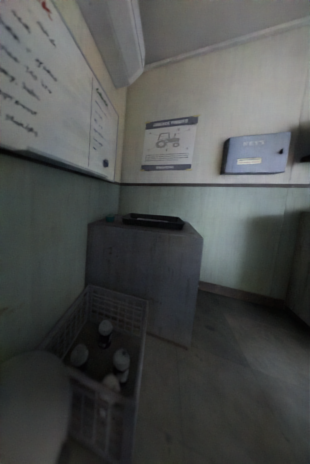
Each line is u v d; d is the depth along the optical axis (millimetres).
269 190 881
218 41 906
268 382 522
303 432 411
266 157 813
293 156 834
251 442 391
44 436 237
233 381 521
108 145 910
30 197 432
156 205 1140
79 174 653
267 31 828
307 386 515
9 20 326
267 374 546
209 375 536
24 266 435
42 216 482
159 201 1129
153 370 544
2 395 277
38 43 398
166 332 645
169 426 412
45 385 297
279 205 868
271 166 807
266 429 414
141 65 846
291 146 835
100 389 347
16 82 353
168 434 398
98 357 576
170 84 1058
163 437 393
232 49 914
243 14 770
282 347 650
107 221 840
